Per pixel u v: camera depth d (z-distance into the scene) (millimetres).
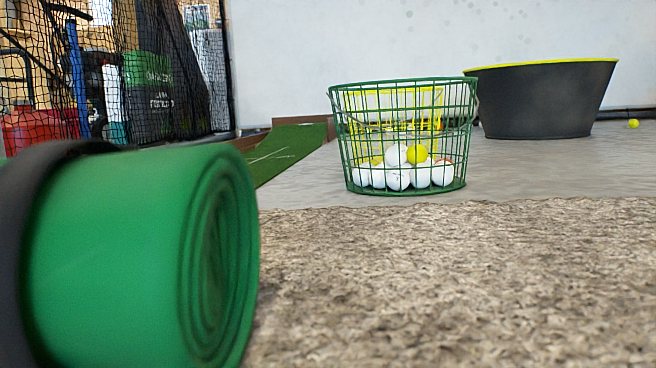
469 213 596
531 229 508
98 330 188
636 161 1010
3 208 186
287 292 376
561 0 2492
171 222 186
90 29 7164
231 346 261
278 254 476
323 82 2748
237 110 2828
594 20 2497
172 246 183
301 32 2700
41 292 187
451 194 773
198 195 201
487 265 405
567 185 787
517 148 1415
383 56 2652
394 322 313
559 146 1404
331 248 486
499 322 302
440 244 475
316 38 2689
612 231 482
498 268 397
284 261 456
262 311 343
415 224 562
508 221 550
